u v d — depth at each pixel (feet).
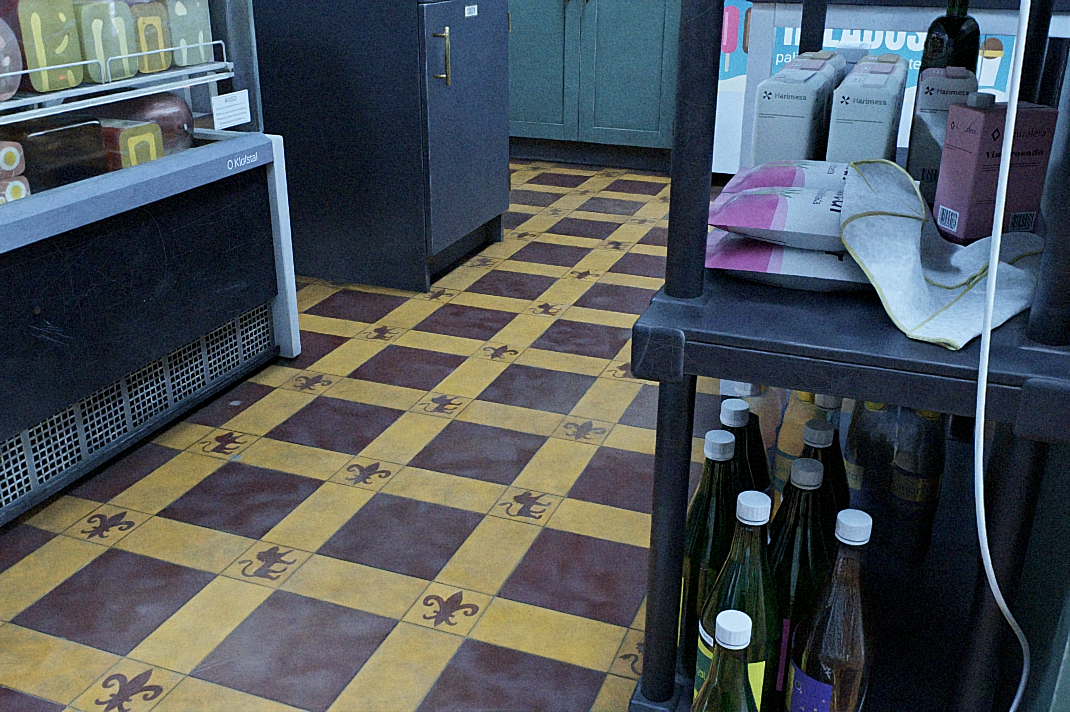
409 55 8.142
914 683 3.988
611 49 12.797
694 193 3.120
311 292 8.863
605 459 6.147
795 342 2.945
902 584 4.587
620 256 9.893
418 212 8.619
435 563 5.136
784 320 3.105
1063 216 2.786
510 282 9.153
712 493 3.752
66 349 5.487
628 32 12.649
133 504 5.631
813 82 4.123
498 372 7.322
